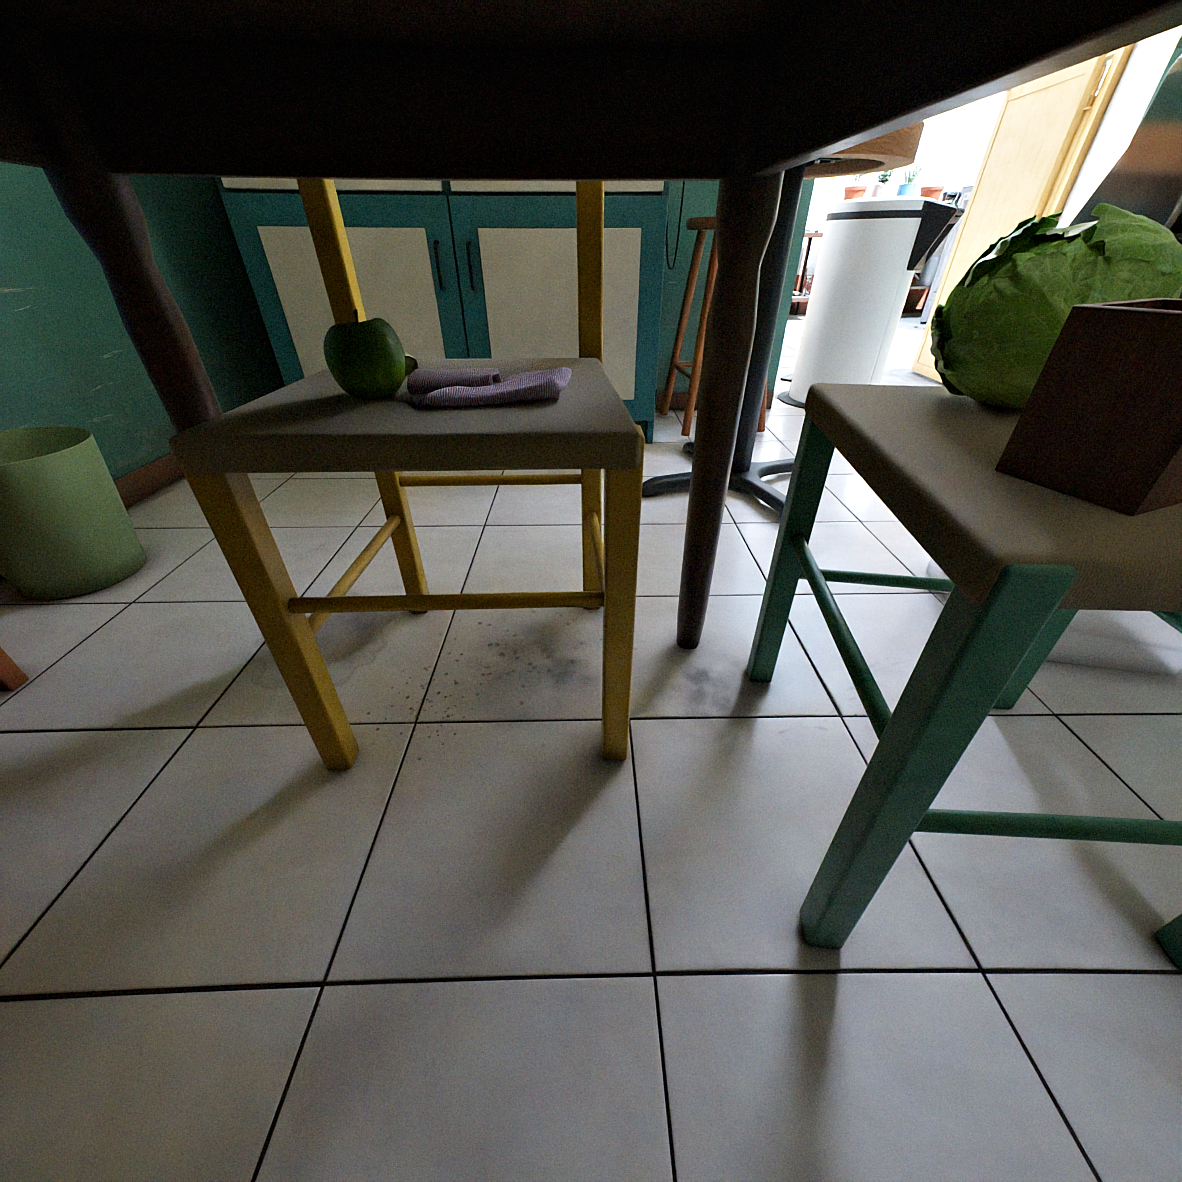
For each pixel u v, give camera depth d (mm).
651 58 480
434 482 828
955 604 301
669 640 901
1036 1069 441
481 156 517
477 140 510
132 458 1377
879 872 424
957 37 231
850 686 808
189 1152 402
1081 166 1861
